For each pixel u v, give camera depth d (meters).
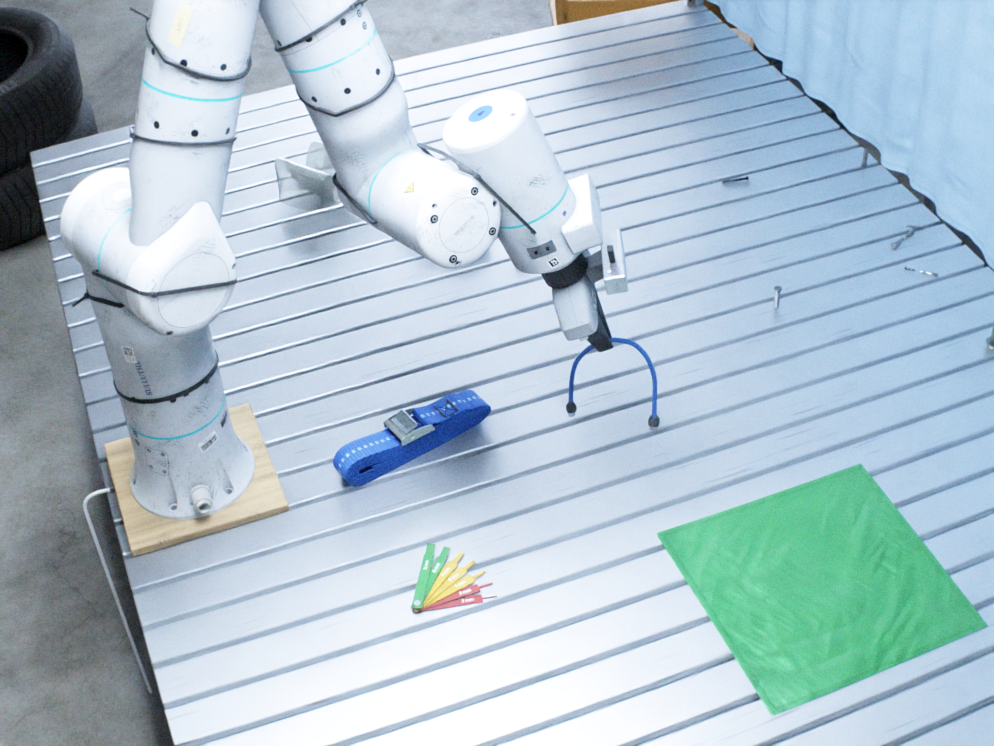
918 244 2.088
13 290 3.274
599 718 1.489
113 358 1.586
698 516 1.700
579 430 1.820
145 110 1.377
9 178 3.284
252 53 4.080
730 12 2.616
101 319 1.560
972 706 1.469
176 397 1.606
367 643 1.584
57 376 3.032
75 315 2.047
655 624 1.580
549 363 1.927
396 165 1.526
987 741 1.431
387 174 1.525
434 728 1.489
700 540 1.670
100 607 2.540
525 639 1.587
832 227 2.140
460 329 1.992
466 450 1.802
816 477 1.738
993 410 1.811
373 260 2.110
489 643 1.572
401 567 1.661
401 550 1.689
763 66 2.511
